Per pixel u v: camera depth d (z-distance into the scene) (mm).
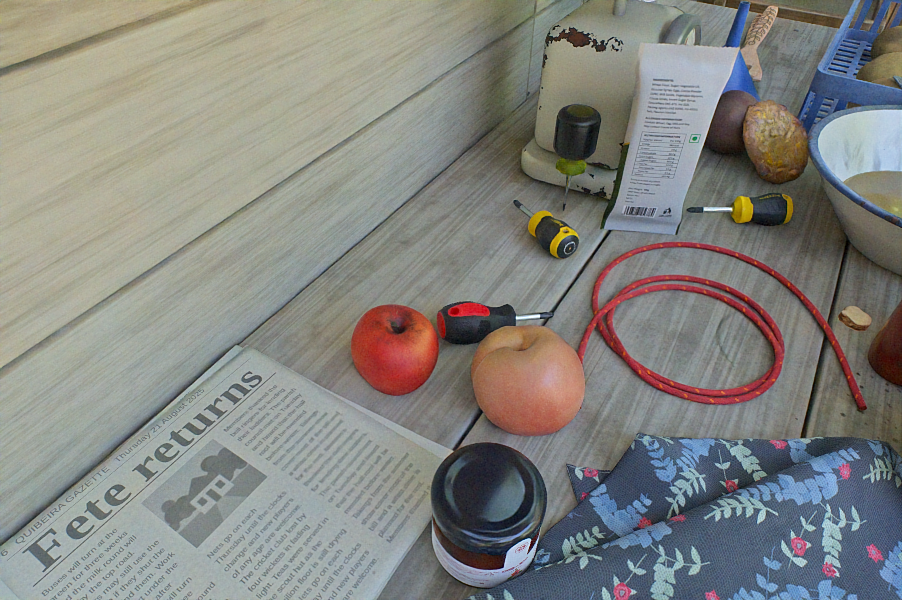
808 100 773
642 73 505
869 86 679
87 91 331
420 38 580
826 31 1040
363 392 472
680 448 418
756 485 394
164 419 444
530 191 676
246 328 516
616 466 416
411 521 390
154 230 402
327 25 469
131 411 441
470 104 714
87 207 356
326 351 502
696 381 484
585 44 579
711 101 509
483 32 680
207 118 405
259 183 468
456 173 701
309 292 553
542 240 581
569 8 866
